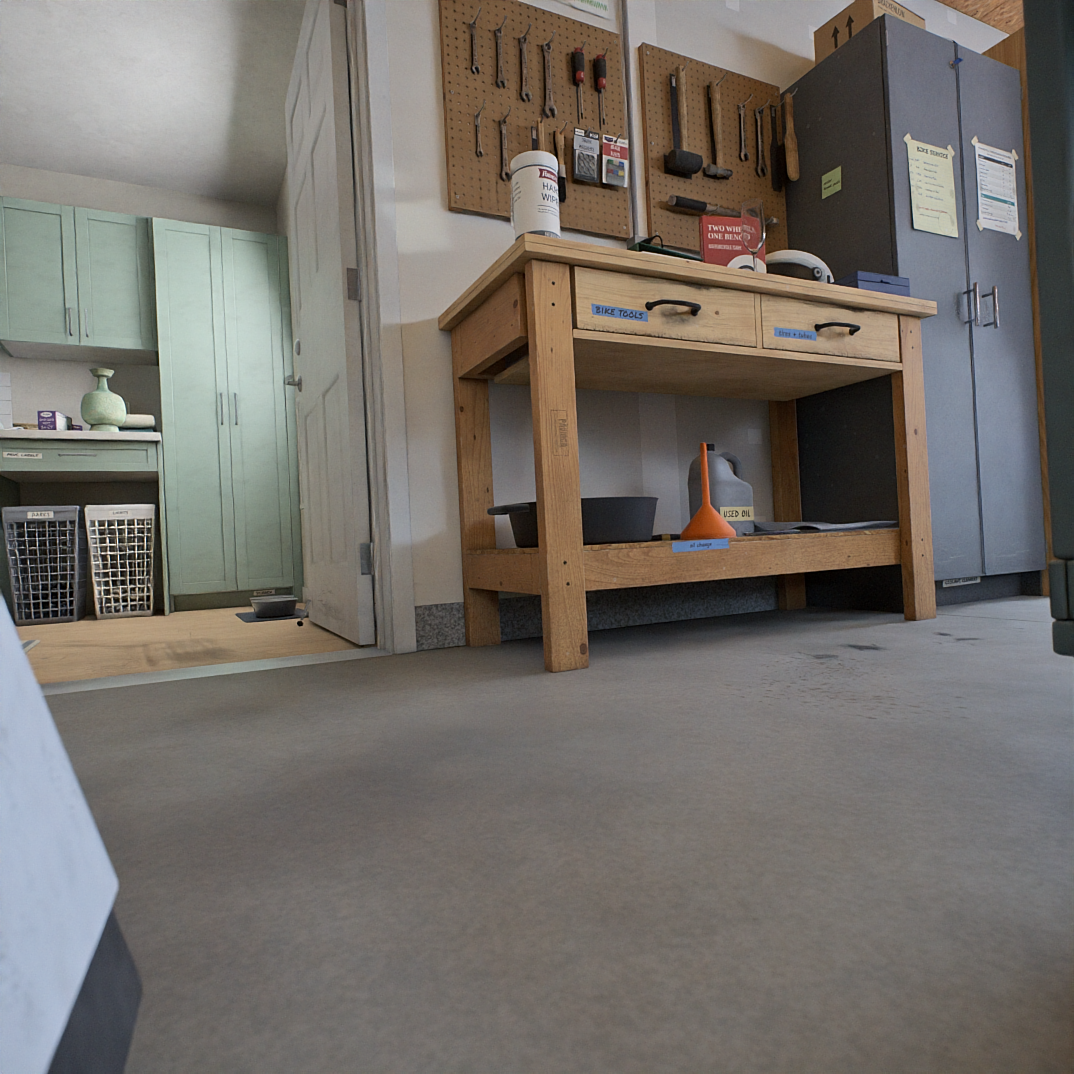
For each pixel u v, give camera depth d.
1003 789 0.704
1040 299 0.588
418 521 1.865
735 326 1.691
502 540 1.971
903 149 2.144
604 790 0.755
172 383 3.687
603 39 2.142
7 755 0.251
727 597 2.330
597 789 0.759
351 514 1.958
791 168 2.364
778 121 2.459
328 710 1.205
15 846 0.237
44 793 0.275
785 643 1.680
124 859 0.641
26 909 0.231
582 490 2.092
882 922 0.478
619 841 0.626
